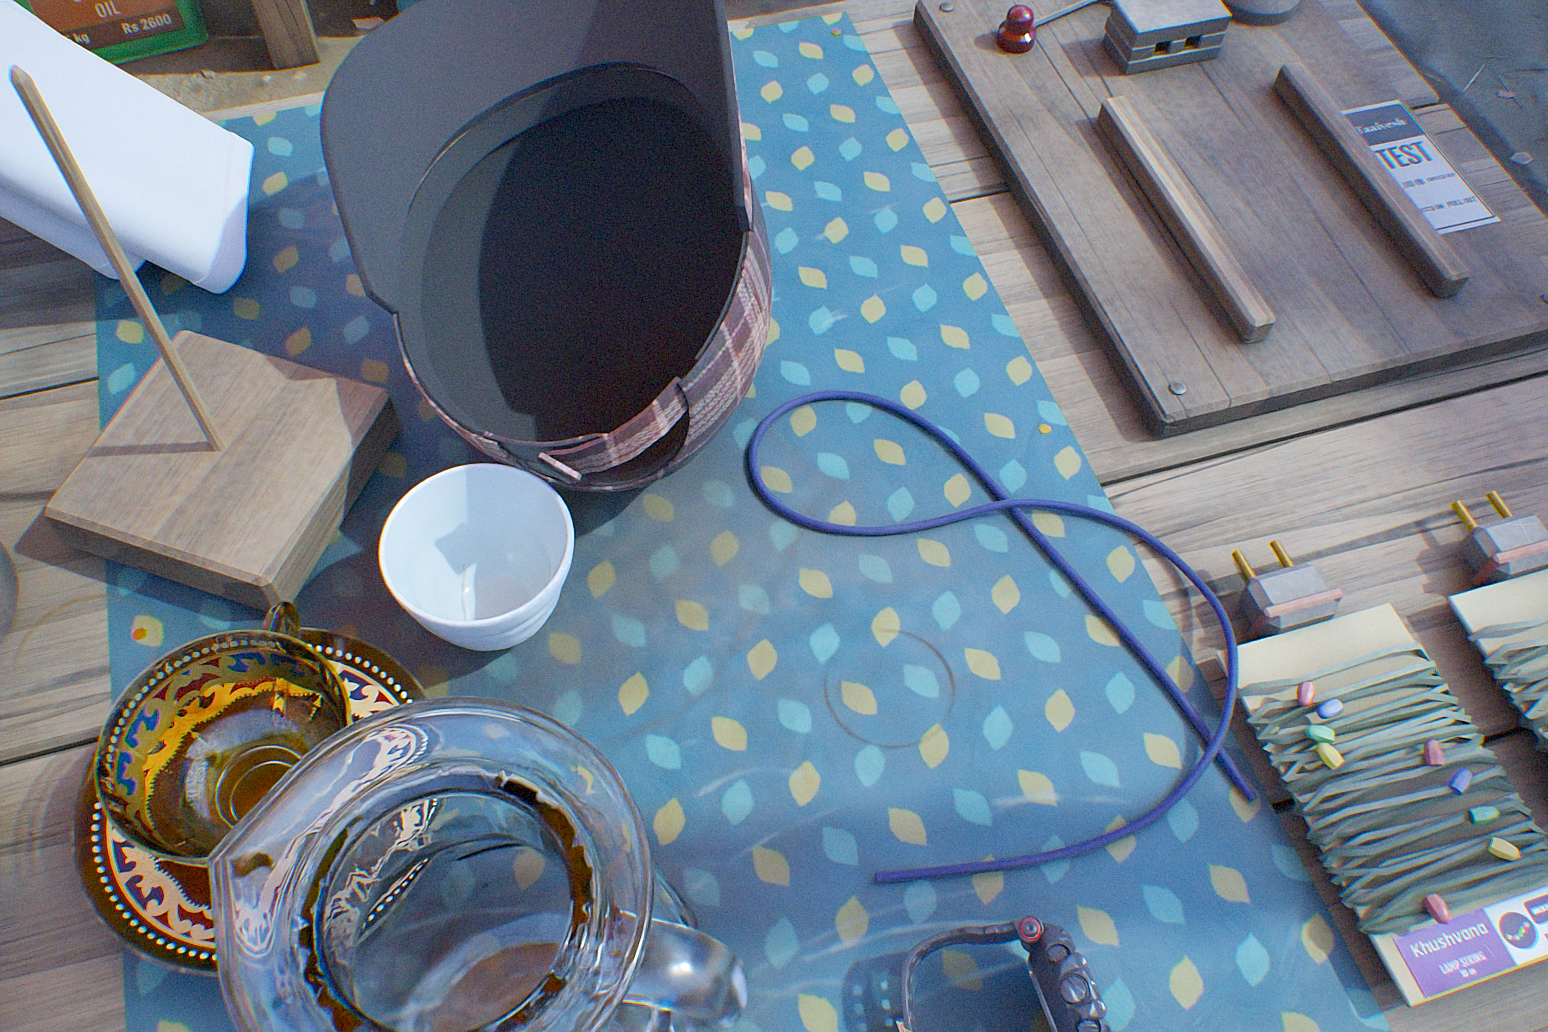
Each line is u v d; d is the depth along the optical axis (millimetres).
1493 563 572
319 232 694
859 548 594
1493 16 2162
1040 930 461
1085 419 638
